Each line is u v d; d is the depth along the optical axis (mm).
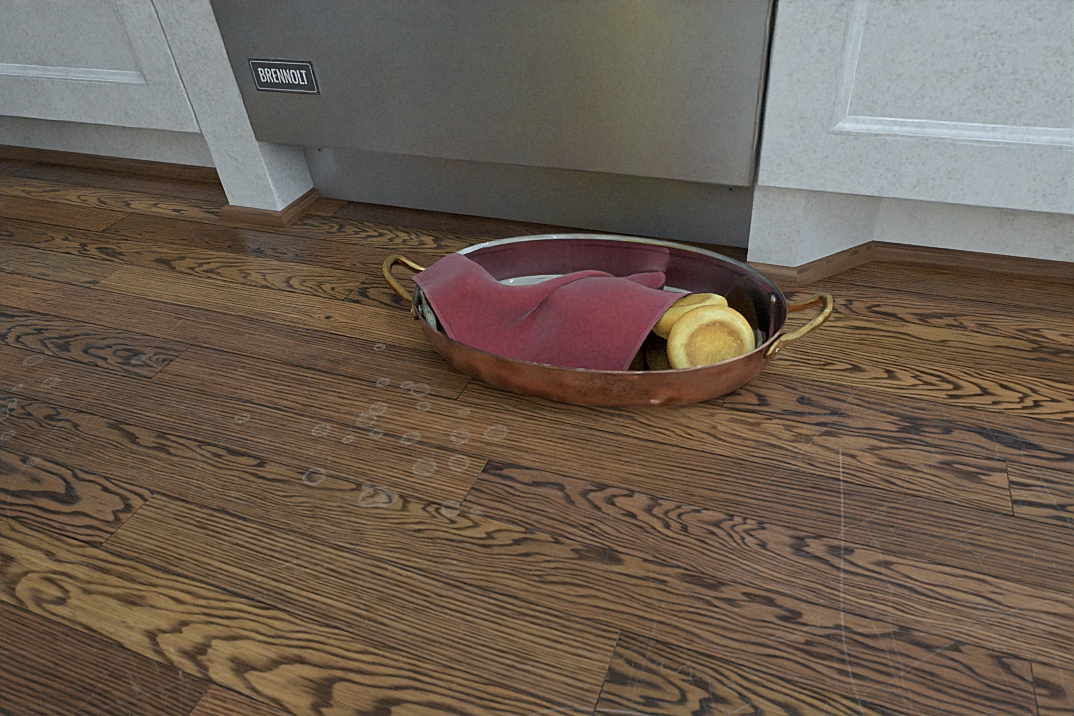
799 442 577
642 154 706
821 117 633
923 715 405
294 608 484
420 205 939
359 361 697
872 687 419
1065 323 678
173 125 907
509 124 737
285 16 752
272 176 910
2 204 1049
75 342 753
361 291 798
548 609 472
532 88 705
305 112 817
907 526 507
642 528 519
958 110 600
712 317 606
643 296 653
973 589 465
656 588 480
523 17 666
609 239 746
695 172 699
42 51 920
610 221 854
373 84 764
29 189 1088
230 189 941
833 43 594
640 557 500
